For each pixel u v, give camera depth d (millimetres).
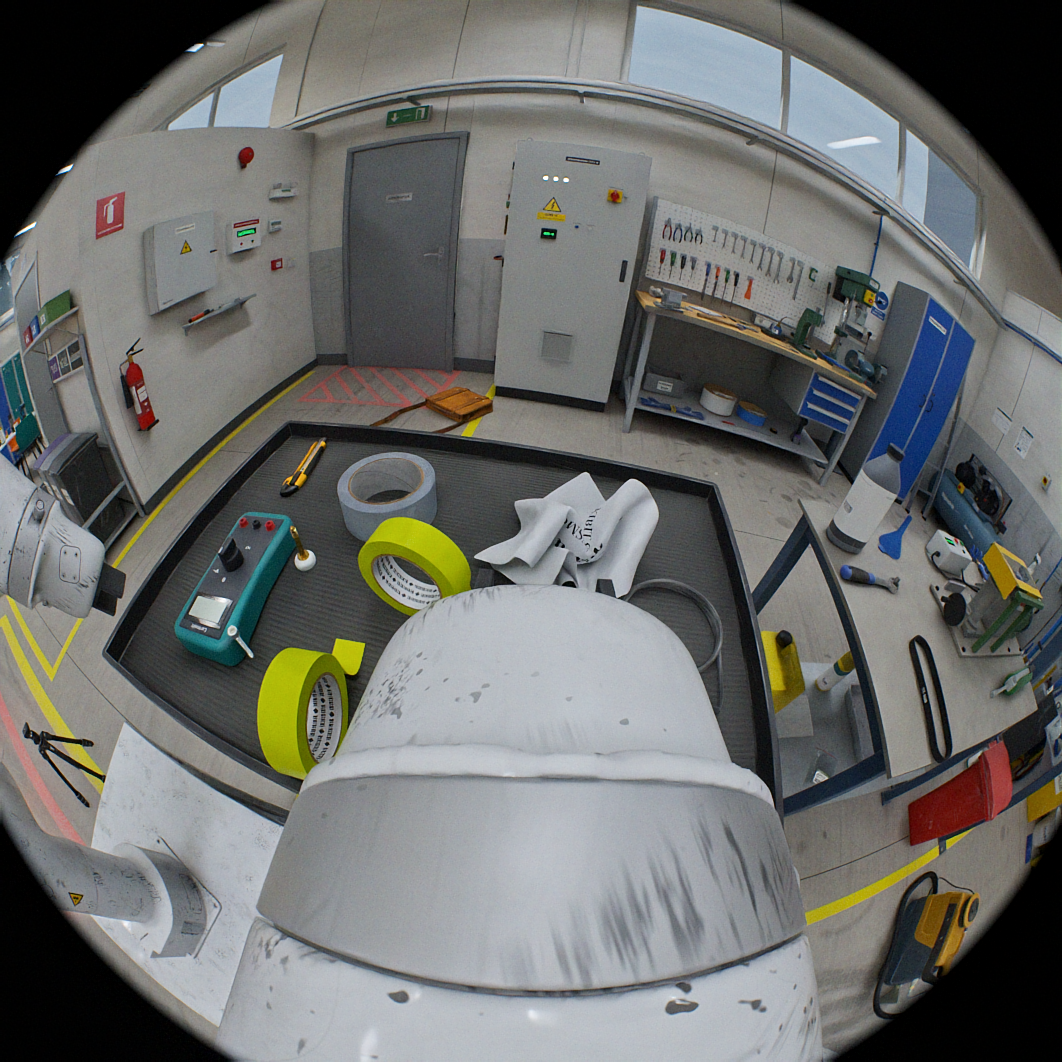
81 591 120
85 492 1074
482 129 1632
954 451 2388
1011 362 1186
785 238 1837
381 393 2715
